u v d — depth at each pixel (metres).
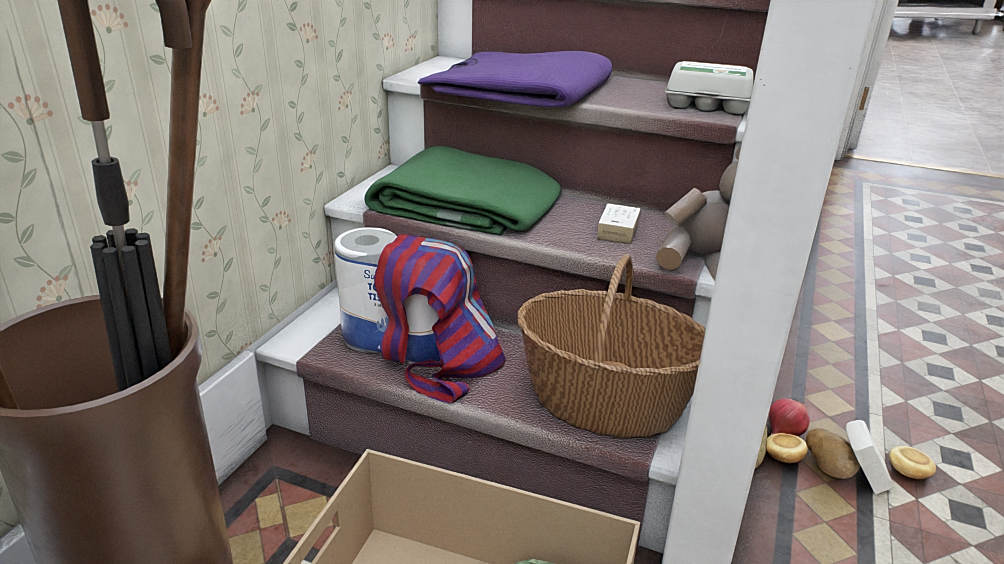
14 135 0.850
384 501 1.175
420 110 1.564
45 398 0.866
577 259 1.268
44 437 0.703
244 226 1.241
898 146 3.034
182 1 0.598
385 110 1.584
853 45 0.696
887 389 1.598
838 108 0.724
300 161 1.345
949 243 2.243
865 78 2.768
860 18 0.685
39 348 0.852
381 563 1.156
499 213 1.313
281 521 1.231
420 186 1.357
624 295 1.227
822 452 1.349
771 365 0.871
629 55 1.579
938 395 1.585
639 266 1.241
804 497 1.314
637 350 1.253
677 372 1.058
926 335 1.790
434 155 1.477
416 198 1.365
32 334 0.845
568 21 1.598
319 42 1.325
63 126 0.902
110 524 0.783
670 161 1.397
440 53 1.752
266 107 1.230
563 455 1.152
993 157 2.939
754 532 1.240
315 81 1.338
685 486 0.998
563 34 1.614
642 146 1.406
